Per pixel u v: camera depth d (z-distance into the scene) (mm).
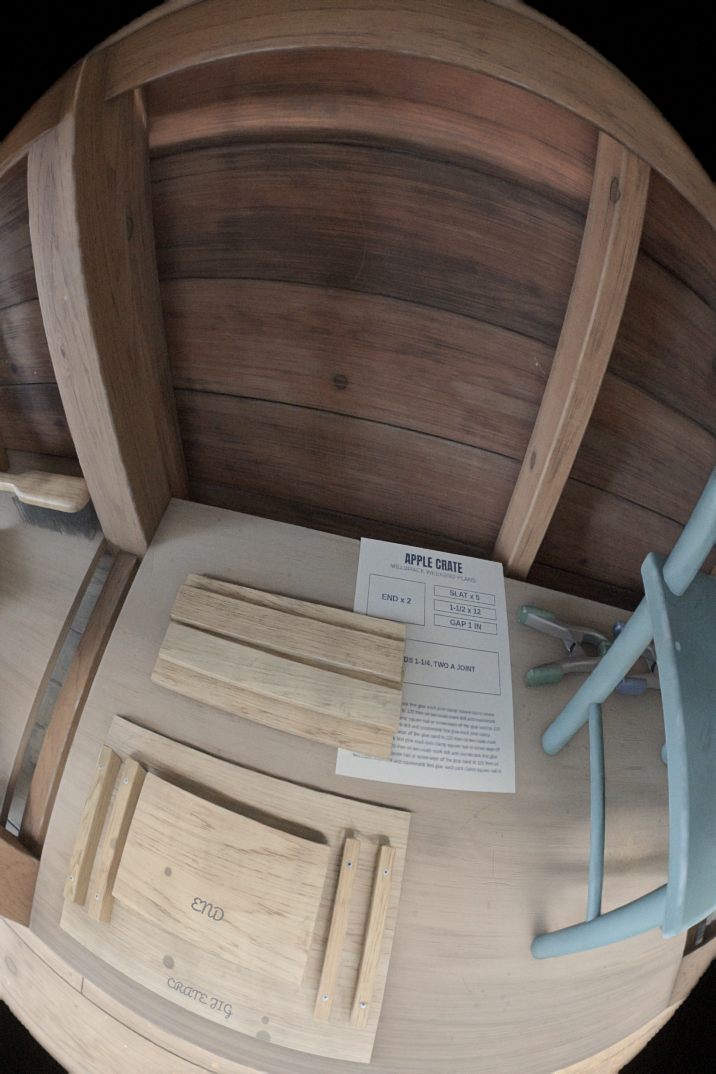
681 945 311
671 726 235
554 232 403
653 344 440
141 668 518
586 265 388
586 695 407
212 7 177
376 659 528
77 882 336
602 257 342
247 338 597
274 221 475
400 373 589
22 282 543
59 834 391
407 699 523
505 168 372
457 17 175
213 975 335
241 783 448
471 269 468
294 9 192
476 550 766
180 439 735
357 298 530
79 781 431
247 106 370
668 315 403
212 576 598
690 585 289
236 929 336
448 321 523
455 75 307
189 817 387
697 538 247
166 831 377
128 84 234
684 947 319
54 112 188
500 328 512
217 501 825
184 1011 314
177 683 504
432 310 520
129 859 355
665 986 278
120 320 435
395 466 692
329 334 572
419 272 488
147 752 453
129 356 474
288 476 751
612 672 366
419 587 608
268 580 600
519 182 379
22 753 443
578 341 422
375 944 344
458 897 404
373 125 374
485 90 310
